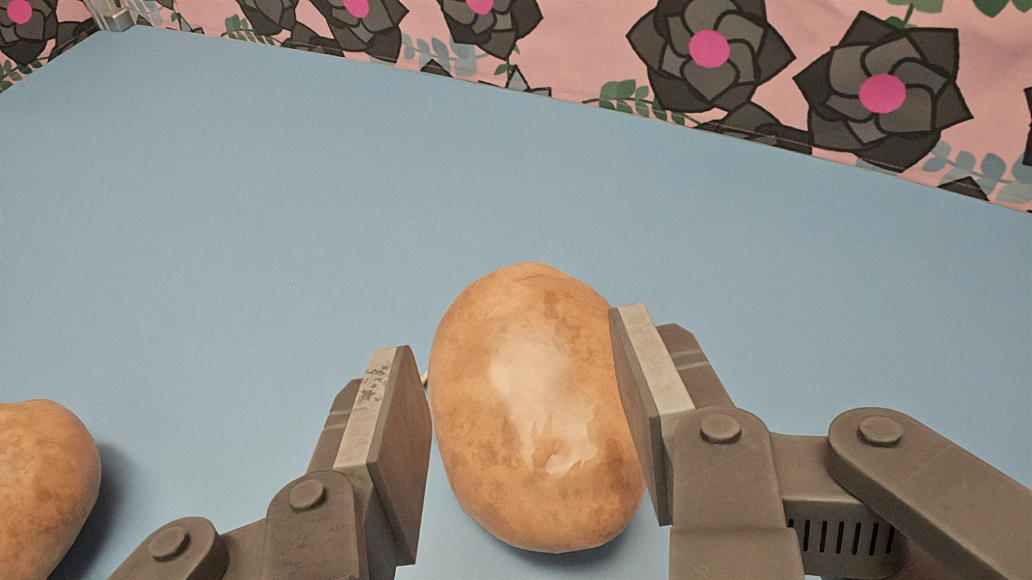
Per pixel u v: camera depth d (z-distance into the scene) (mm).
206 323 297
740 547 56
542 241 315
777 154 347
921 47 275
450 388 201
